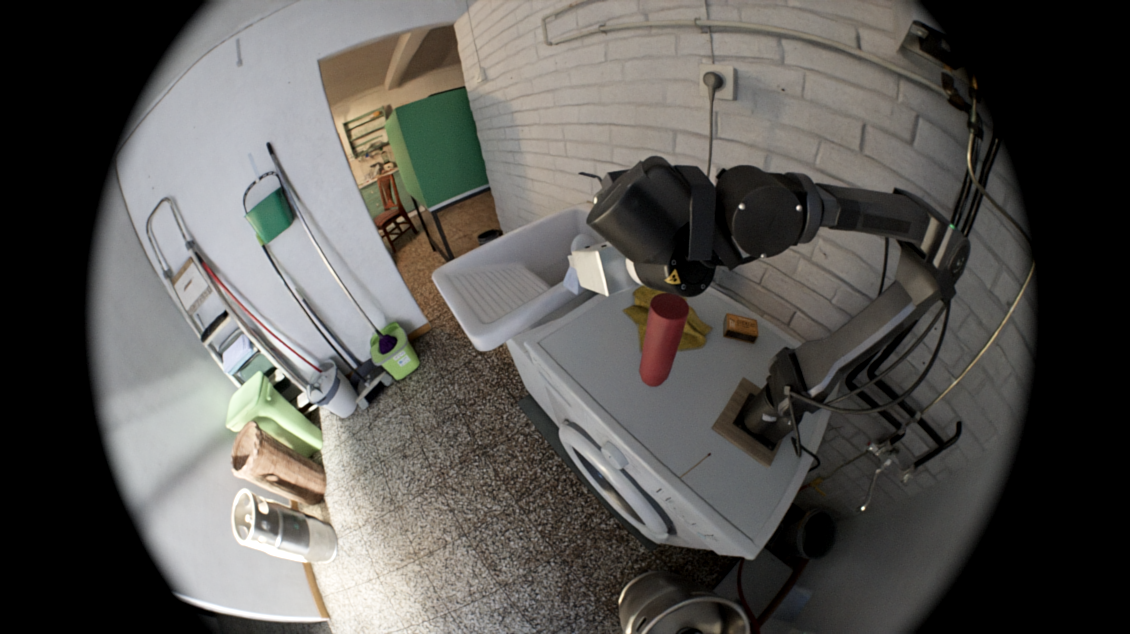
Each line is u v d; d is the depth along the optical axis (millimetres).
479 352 1727
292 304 1133
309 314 1246
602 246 260
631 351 538
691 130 539
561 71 714
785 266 526
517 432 1308
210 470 368
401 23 689
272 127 591
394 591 661
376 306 1569
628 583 715
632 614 419
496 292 758
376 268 1451
